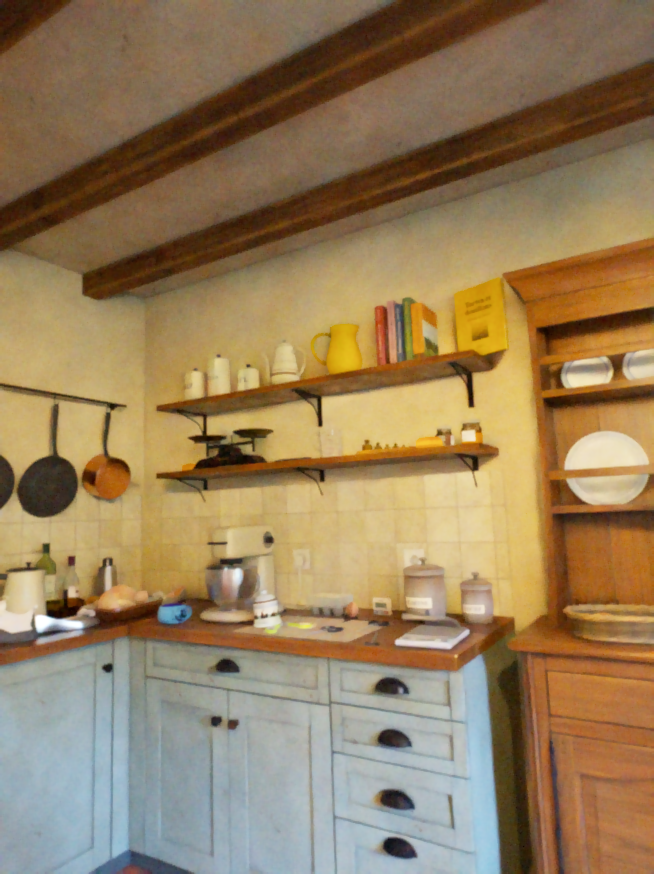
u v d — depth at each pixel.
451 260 2.323
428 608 2.018
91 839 2.030
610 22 1.506
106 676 2.136
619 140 1.994
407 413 2.360
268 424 2.720
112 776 2.119
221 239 2.437
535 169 2.147
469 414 2.226
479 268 2.259
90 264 2.802
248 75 1.642
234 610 2.193
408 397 2.364
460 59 1.611
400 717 1.651
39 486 2.501
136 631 2.171
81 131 1.852
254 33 1.501
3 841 1.782
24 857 1.831
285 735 1.851
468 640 1.722
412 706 1.636
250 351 2.818
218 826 1.943
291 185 2.194
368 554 2.380
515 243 2.195
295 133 1.898
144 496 3.090
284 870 1.807
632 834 1.448
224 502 2.800
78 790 2.007
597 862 1.484
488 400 2.193
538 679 1.589
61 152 1.952
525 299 1.949
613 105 1.681
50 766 1.931
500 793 1.749
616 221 2.019
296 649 1.804
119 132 1.863
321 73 1.512
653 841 1.424
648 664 1.461
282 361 2.506
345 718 1.748
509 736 1.884
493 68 1.648
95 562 2.805
